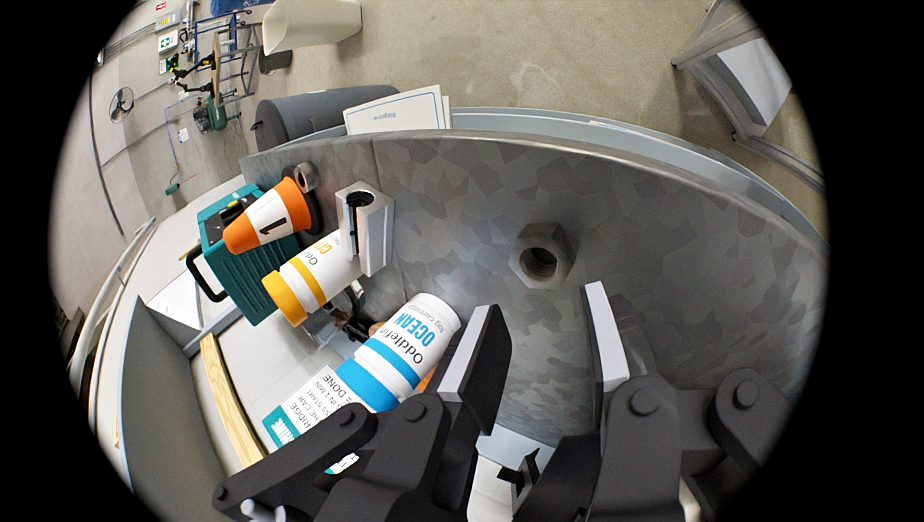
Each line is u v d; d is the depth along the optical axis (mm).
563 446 138
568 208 102
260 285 327
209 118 2476
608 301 54
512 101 833
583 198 95
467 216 143
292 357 476
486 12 637
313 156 215
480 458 291
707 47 135
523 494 116
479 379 53
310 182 222
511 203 121
